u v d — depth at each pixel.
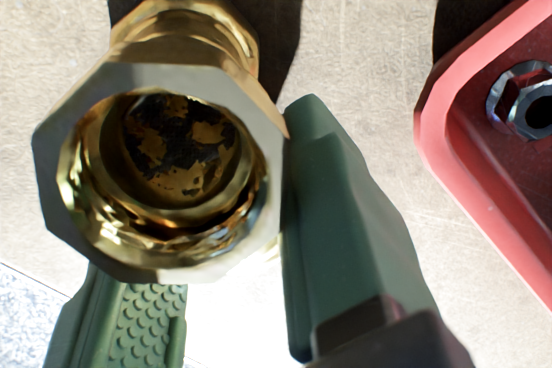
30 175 0.169
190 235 0.101
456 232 0.201
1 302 1.301
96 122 0.095
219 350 0.219
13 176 0.168
